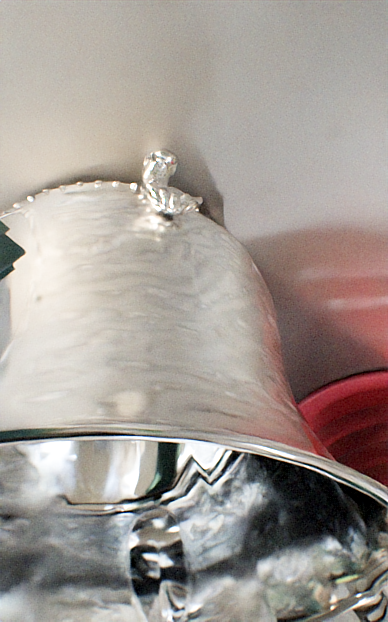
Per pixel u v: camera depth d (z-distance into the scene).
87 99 0.155
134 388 0.085
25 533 0.138
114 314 0.106
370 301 0.200
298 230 0.182
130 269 0.118
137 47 0.149
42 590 0.131
